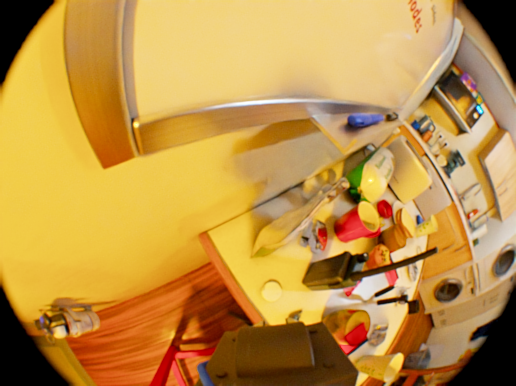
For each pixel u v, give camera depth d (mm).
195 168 139
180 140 81
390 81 179
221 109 80
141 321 594
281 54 73
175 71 53
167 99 62
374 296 305
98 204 91
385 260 332
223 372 51
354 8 53
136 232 159
